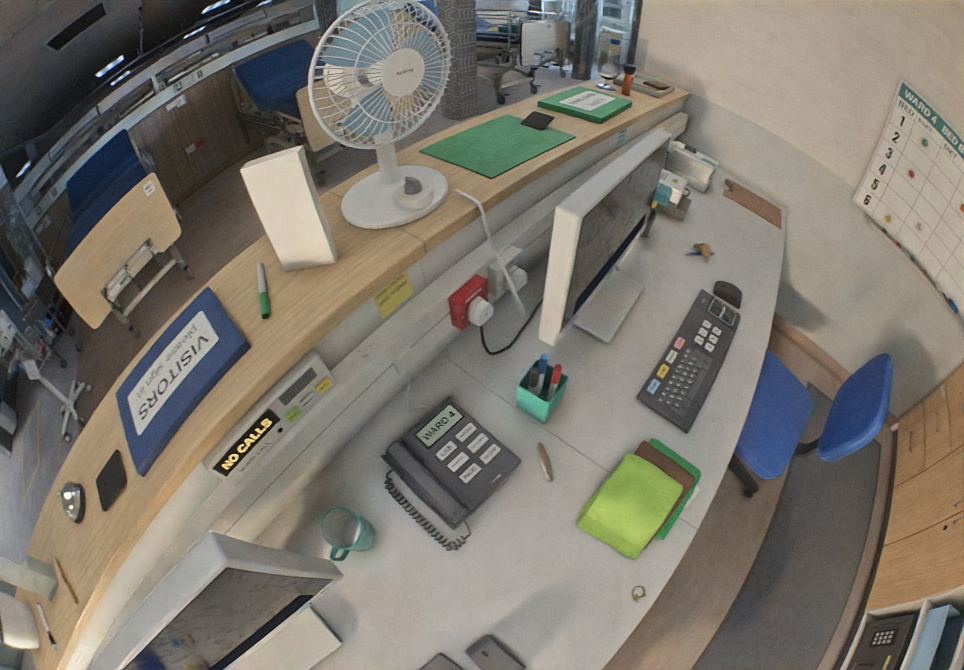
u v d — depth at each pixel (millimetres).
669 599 1087
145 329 1818
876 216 969
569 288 637
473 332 900
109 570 208
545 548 618
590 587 568
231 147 3133
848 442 618
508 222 796
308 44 2594
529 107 967
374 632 501
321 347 536
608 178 574
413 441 705
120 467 305
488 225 740
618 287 972
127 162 1577
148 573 308
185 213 2737
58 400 1327
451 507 595
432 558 602
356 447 726
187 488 382
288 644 440
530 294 972
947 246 639
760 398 1043
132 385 385
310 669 424
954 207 505
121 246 1214
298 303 507
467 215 632
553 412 783
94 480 284
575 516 654
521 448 737
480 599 557
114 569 220
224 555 233
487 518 652
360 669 446
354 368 583
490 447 698
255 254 580
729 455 711
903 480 1003
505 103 3758
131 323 1854
